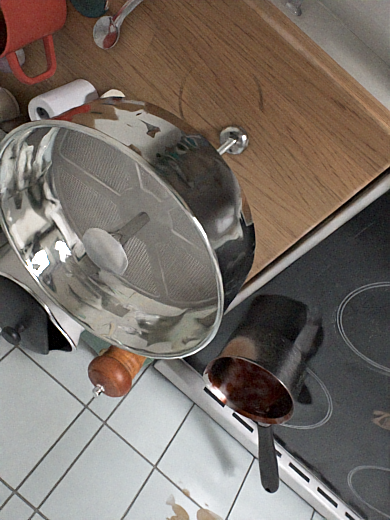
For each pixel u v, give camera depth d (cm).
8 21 41.8
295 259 54.2
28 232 38.1
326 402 66.7
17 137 29.5
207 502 73.8
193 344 33.4
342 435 69.4
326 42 49.0
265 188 49.6
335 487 79.2
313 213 48.4
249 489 78.5
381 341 54.6
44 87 57.3
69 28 50.2
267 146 46.4
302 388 67.6
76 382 73.6
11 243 36.9
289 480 80.2
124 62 49.2
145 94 50.2
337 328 57.0
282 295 58.4
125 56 48.7
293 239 51.7
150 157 25.5
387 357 55.6
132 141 25.7
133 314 40.8
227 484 77.0
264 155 47.2
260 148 47.0
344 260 50.5
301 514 80.9
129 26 46.3
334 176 44.7
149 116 28.0
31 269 38.3
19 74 46.7
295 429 74.9
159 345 36.8
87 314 39.7
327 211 47.4
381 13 66.1
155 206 34.6
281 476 80.8
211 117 47.7
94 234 31.8
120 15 44.6
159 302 41.8
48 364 72.9
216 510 73.9
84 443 69.4
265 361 59.0
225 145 45.7
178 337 36.7
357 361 58.6
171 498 71.5
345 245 49.3
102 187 36.4
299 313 58.8
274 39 39.9
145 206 35.2
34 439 66.4
